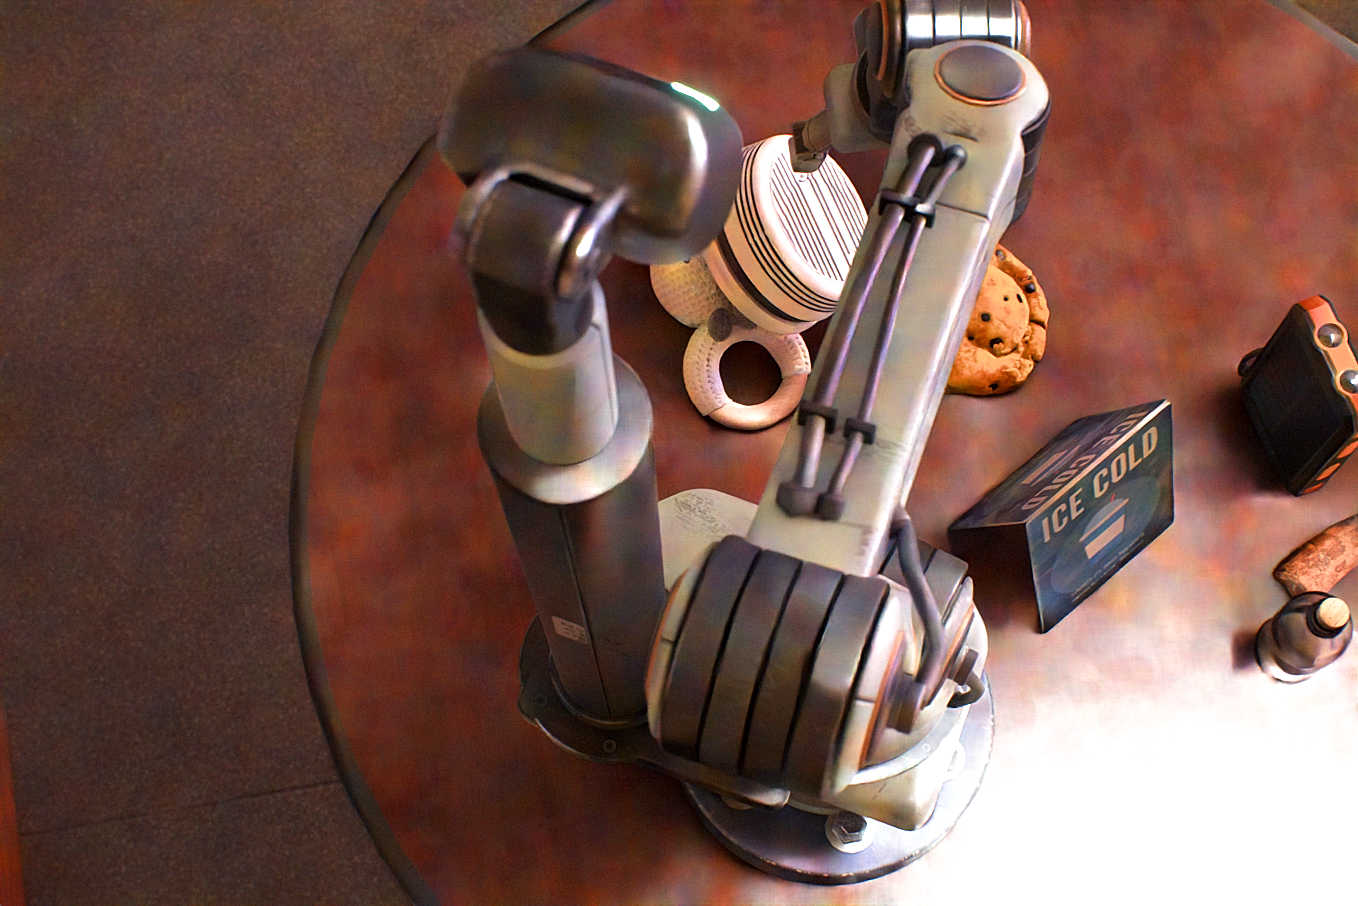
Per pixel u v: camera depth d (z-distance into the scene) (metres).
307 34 2.534
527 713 1.042
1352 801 1.215
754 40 1.353
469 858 1.214
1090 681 1.237
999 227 0.765
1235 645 1.241
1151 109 1.336
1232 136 1.331
